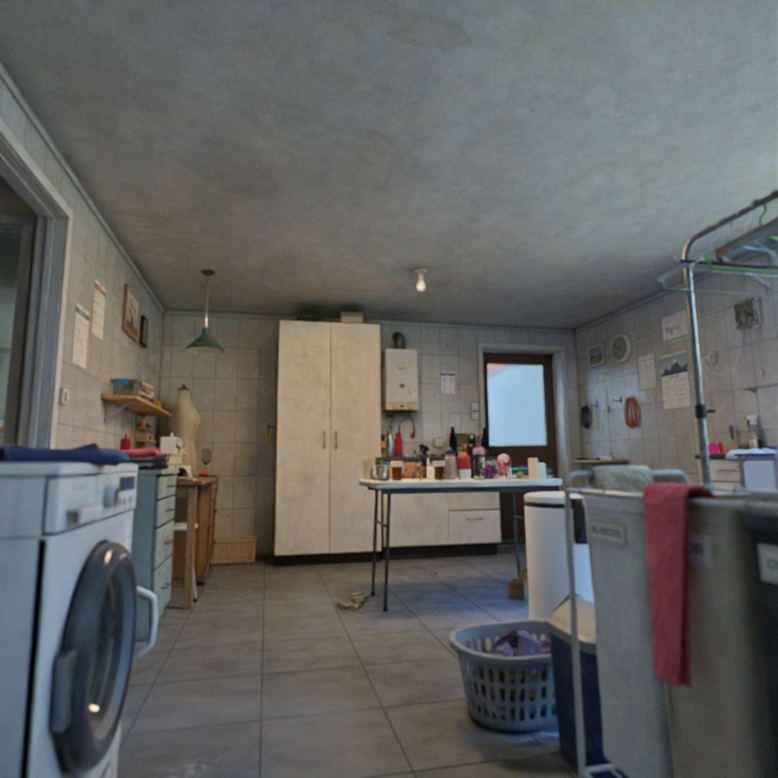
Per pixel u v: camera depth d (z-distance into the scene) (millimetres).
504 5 1760
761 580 863
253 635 2727
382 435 5120
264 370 5281
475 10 1778
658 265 4106
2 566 926
